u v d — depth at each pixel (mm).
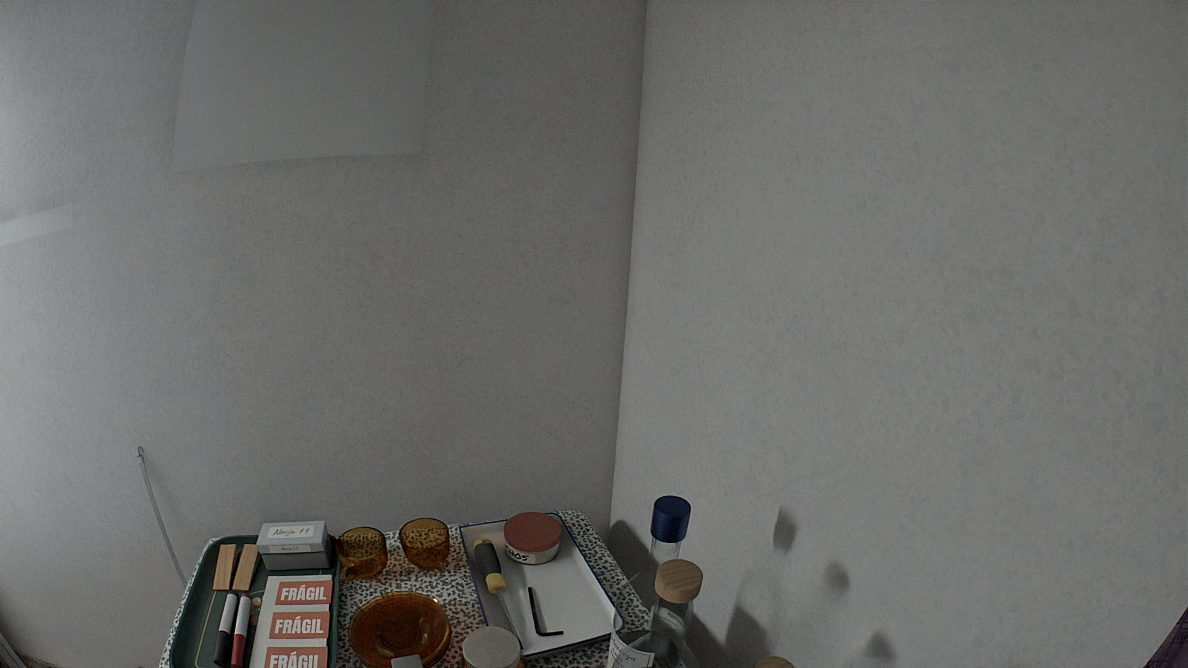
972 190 256
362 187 598
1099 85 138
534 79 647
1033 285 220
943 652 263
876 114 326
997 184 236
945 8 231
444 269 684
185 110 436
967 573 259
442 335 711
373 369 680
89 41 287
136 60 358
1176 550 99
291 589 511
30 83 231
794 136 424
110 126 372
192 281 518
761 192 483
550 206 720
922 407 315
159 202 458
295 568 551
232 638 393
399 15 534
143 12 330
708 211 580
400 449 733
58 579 428
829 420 413
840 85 355
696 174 597
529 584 621
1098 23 119
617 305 817
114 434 492
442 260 678
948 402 292
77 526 460
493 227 695
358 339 658
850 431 388
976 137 243
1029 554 211
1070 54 150
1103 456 168
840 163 374
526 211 708
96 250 416
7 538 333
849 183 369
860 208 361
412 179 625
